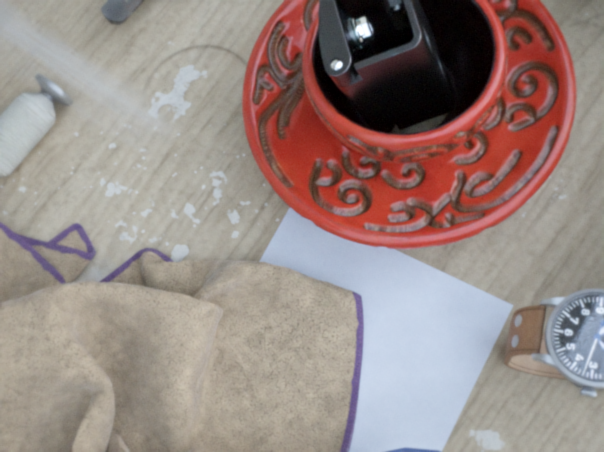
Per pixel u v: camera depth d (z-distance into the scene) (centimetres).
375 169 47.5
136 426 47.5
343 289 47.4
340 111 46.6
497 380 46.6
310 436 46.4
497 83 42.5
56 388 45.0
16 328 44.4
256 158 46.9
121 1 53.4
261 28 54.1
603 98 50.4
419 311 48.0
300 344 47.2
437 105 44.7
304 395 47.1
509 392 46.3
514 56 47.9
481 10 43.7
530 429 45.7
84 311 46.2
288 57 49.2
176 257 50.5
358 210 46.3
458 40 47.0
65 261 50.2
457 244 48.9
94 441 45.3
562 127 45.4
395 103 43.3
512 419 45.9
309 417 46.8
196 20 54.8
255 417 47.0
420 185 46.7
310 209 45.6
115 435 46.5
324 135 48.1
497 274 48.2
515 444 45.6
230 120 52.6
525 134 46.4
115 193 52.1
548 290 47.6
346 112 47.1
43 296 44.8
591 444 45.2
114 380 48.1
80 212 52.0
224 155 52.0
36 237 51.8
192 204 51.3
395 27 46.7
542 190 49.2
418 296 48.2
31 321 44.5
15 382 44.4
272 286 47.3
